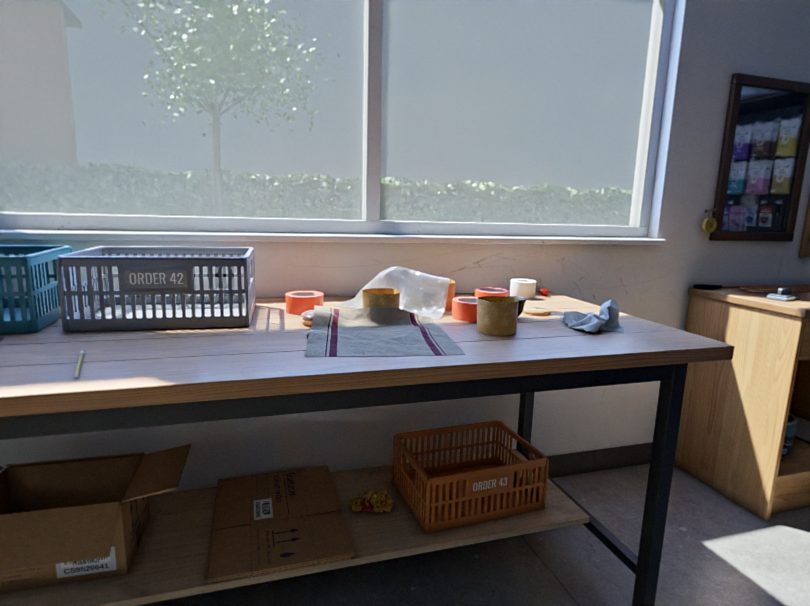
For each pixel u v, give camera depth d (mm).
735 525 1840
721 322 2020
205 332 1171
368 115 1686
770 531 1811
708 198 2108
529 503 1549
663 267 2106
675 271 2129
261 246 1617
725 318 2003
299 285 1675
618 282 2053
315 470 1731
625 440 2223
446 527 1458
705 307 2090
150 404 829
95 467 1414
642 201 2073
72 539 1134
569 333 1266
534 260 1919
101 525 1164
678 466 2248
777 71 2089
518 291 1733
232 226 1626
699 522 1852
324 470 1733
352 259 1712
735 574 1587
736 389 1966
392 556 1360
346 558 1320
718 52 1987
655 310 2136
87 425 857
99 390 802
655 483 1284
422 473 1441
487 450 1821
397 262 1761
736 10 1975
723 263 2198
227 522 1435
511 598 1461
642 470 2218
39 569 1190
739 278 2242
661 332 1306
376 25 1640
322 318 1248
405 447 1588
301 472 1715
